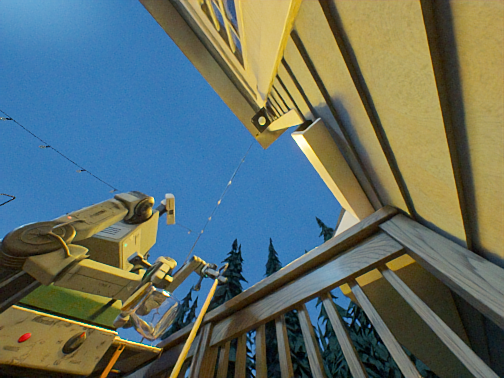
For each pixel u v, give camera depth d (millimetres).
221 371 561
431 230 381
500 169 180
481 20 121
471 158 200
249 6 413
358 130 361
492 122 157
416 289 557
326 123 481
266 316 557
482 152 184
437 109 186
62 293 607
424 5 139
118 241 458
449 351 970
